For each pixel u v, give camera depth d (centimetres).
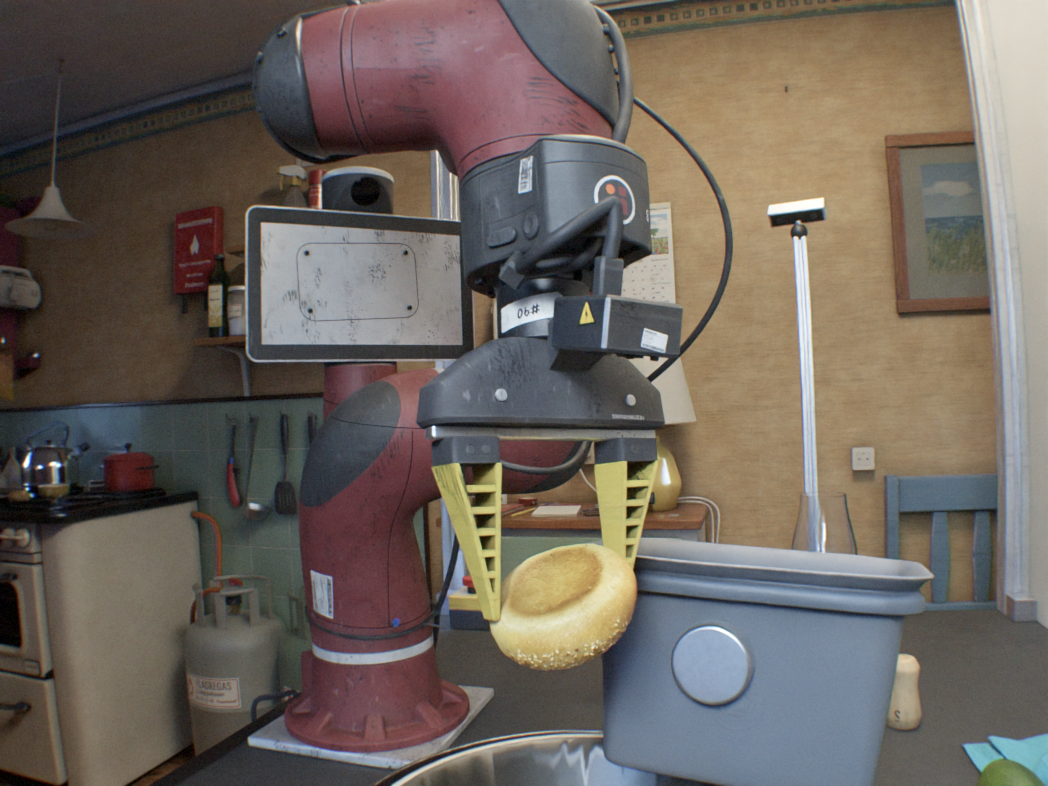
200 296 230.8
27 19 175.1
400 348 80.9
